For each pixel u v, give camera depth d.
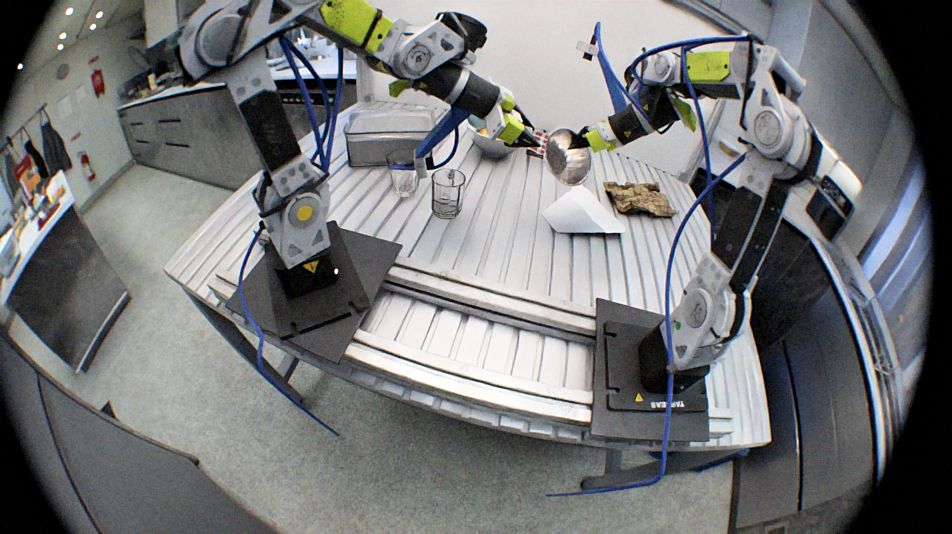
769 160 0.153
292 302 0.357
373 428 1.018
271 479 0.788
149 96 1.474
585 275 0.512
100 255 0.849
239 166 1.665
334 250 0.425
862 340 0.291
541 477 0.924
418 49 0.267
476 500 0.857
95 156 1.601
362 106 0.980
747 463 0.718
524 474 0.933
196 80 0.143
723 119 1.132
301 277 0.346
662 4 0.513
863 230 0.511
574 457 0.978
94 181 1.696
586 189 0.685
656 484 0.851
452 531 0.765
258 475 0.783
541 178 0.729
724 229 0.219
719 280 0.219
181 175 2.085
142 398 0.800
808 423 0.458
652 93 0.331
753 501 0.530
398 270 0.431
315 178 0.294
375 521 0.762
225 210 0.552
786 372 0.726
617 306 0.411
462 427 1.059
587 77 0.775
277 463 0.840
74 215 0.609
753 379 0.359
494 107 0.371
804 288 0.740
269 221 0.282
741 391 0.345
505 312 0.412
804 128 0.106
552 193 0.678
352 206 0.583
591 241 0.576
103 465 0.174
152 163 2.121
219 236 0.495
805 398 0.539
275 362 1.135
